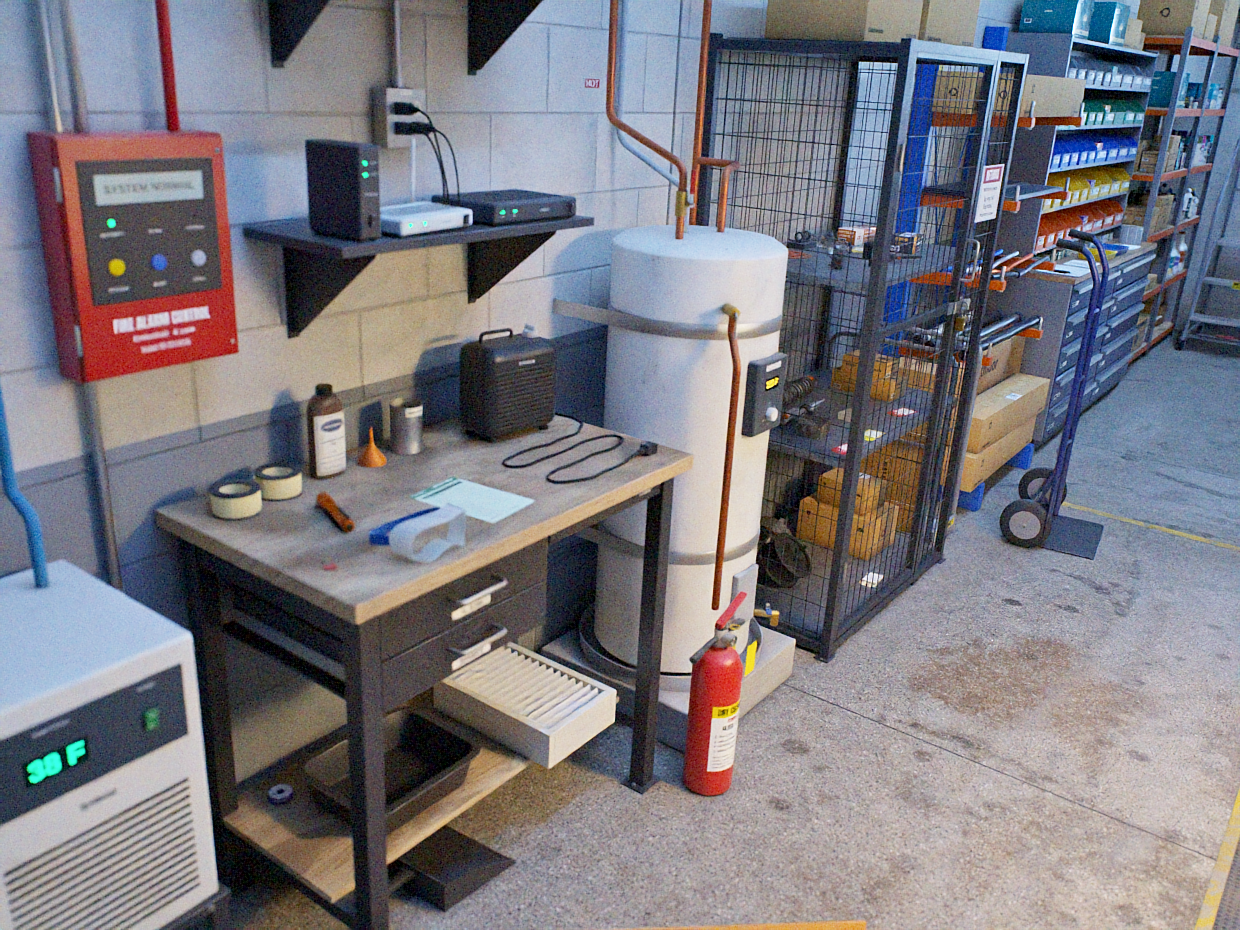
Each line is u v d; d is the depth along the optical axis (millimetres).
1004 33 4753
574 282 2875
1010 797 2780
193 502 2057
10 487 1702
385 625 1815
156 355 1853
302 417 2248
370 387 2380
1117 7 5393
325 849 2177
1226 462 5442
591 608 3287
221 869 2306
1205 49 6889
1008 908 2403
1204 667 3466
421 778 2401
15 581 1744
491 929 2270
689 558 2837
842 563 3287
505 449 2426
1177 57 8077
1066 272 5203
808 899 2398
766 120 3469
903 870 2502
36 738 1453
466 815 2609
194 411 2038
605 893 2385
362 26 2127
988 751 2968
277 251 2098
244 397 2121
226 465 2125
